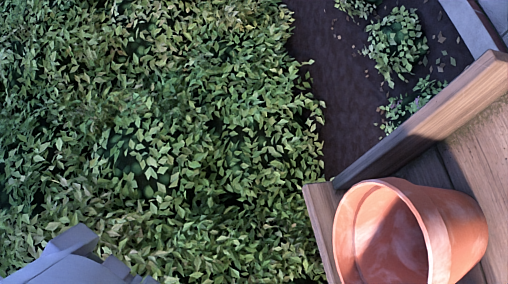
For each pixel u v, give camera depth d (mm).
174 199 1726
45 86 1886
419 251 440
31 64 1791
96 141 1833
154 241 1564
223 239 1539
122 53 2109
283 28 2096
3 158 1645
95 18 2051
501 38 1094
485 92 329
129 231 1550
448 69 1269
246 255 1517
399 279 411
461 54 1209
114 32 2102
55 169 1713
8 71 2006
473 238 344
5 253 1298
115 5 1939
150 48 2114
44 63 1910
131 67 2012
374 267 423
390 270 421
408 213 441
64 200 1393
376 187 394
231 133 1838
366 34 1673
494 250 360
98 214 1478
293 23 2270
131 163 1679
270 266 1547
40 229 1306
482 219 367
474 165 387
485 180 374
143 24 2138
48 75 1962
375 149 429
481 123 376
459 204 359
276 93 1820
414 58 1374
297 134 1819
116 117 1677
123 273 56
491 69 288
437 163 438
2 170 1622
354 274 419
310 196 492
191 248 1543
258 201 1789
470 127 391
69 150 1586
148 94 1960
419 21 1375
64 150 1632
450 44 1250
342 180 490
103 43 1968
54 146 1782
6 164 1536
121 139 1763
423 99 1247
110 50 2118
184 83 2153
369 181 366
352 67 1784
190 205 1793
